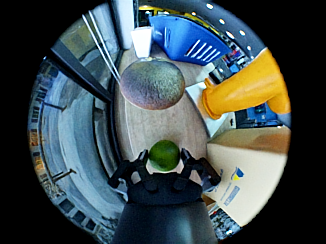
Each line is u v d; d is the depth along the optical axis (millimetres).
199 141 205
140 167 81
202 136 207
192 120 206
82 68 90
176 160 121
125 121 555
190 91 197
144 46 138
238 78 51
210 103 180
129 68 87
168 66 87
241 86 51
